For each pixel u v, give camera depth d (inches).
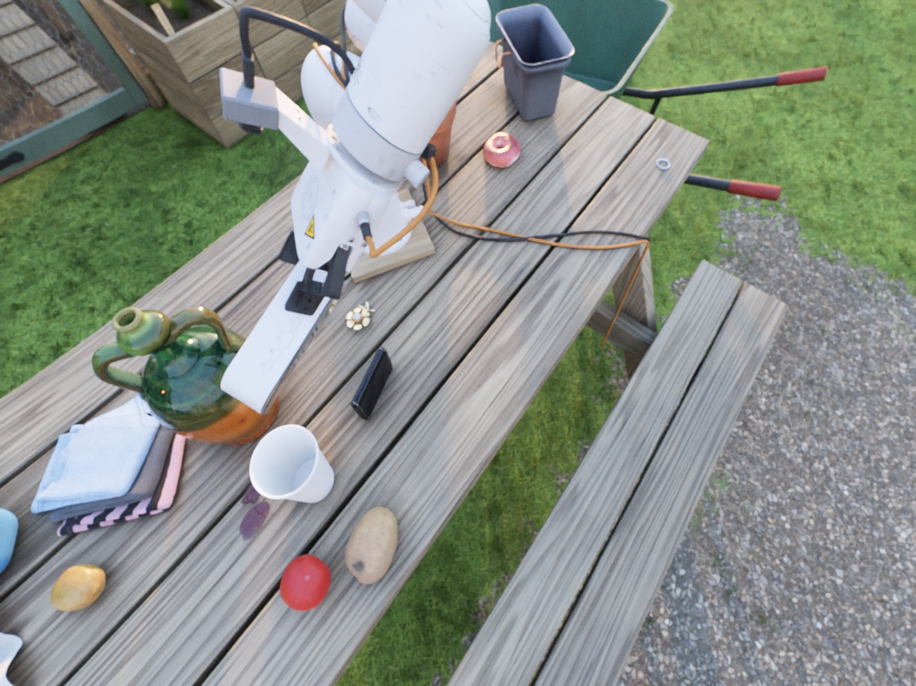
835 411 57.84
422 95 12.27
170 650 21.68
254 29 77.54
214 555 23.58
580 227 34.12
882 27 98.41
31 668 21.60
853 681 44.85
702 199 76.12
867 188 76.49
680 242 71.67
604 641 31.41
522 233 33.91
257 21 77.33
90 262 71.28
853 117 84.87
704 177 50.40
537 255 32.88
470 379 28.20
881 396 58.75
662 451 37.74
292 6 80.84
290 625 22.02
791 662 45.46
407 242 32.86
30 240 73.46
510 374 28.33
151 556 23.63
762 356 41.87
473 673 30.65
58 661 21.67
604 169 37.15
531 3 67.49
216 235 73.78
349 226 14.46
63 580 21.73
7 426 27.17
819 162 79.80
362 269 31.73
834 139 82.52
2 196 78.09
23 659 21.77
